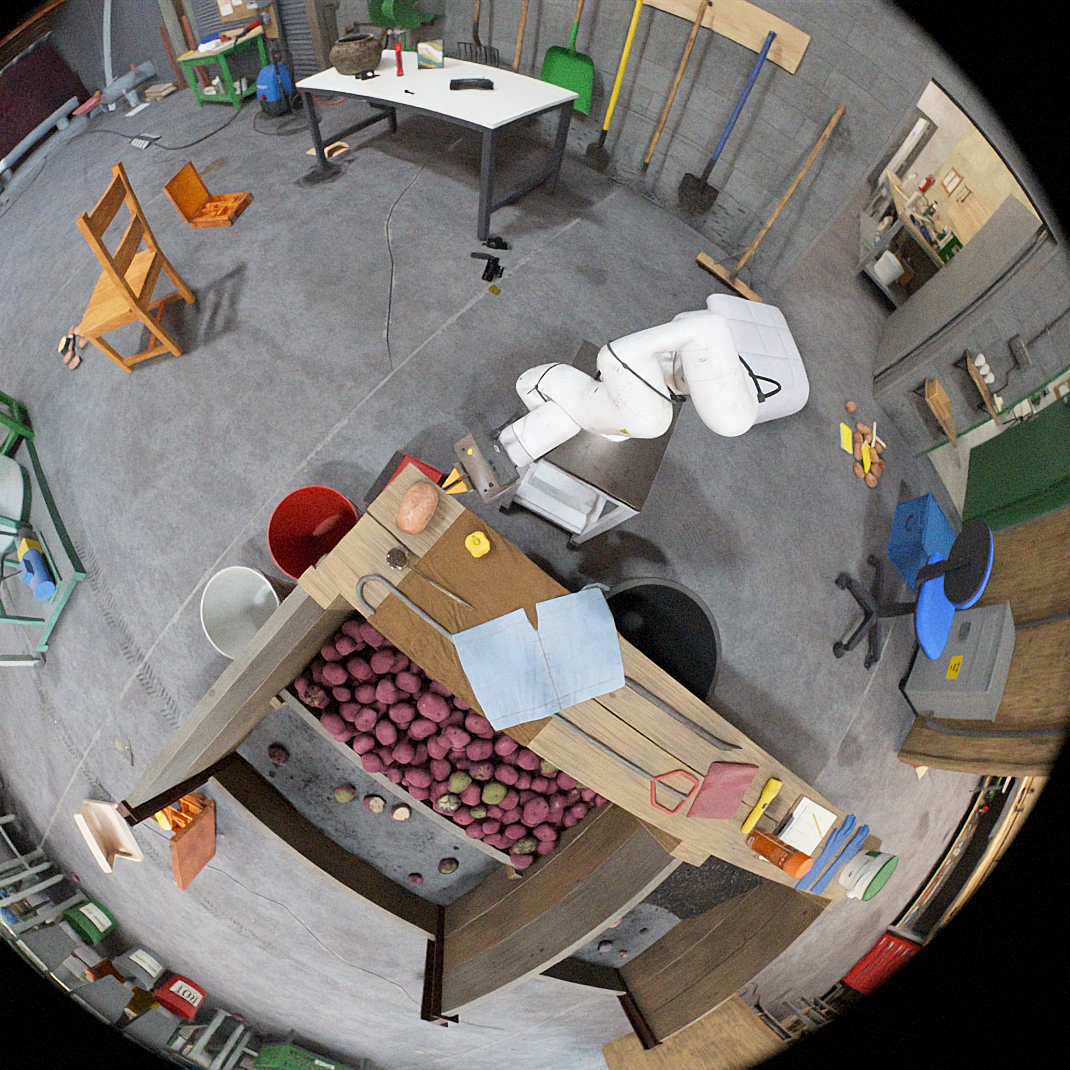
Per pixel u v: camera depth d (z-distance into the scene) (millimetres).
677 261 2065
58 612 1403
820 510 1693
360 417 1752
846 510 1697
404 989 973
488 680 786
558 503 1448
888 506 1711
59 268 2129
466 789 1142
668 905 1107
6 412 1509
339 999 896
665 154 1826
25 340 1925
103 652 1431
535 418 730
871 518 1689
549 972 908
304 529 1523
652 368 522
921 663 1321
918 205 1647
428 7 1418
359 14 1727
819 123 931
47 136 4214
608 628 821
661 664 1425
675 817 700
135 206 1162
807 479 1734
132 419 1739
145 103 3328
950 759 776
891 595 1568
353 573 845
